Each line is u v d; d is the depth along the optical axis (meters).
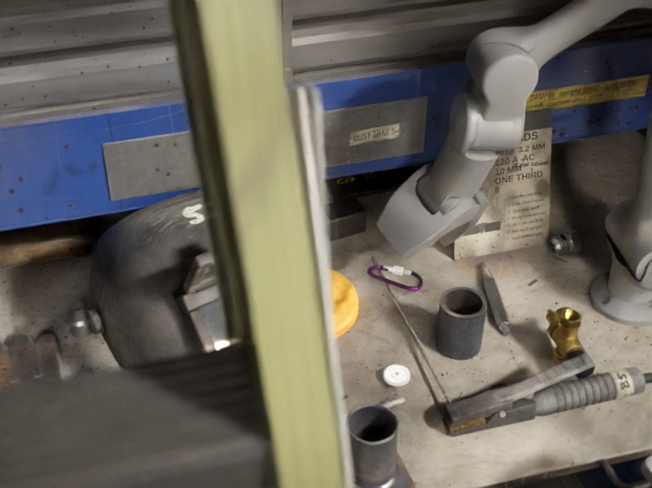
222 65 0.396
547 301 1.432
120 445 0.452
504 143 1.190
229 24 0.392
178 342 1.166
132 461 0.443
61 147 1.282
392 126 1.388
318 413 0.449
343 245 1.531
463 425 1.235
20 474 0.441
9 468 0.442
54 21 1.198
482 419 1.237
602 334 1.380
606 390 1.263
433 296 1.442
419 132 1.407
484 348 1.361
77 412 0.472
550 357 1.347
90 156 1.301
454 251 1.495
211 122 0.477
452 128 1.207
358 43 1.320
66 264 1.502
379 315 1.412
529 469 1.205
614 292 1.403
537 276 1.473
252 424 0.462
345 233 1.541
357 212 1.528
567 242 1.490
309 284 0.430
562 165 1.689
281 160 0.412
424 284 1.462
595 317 1.406
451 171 1.248
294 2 1.262
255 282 0.424
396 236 1.336
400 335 1.381
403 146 1.415
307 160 0.479
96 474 0.440
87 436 0.457
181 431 0.458
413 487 1.180
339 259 1.506
